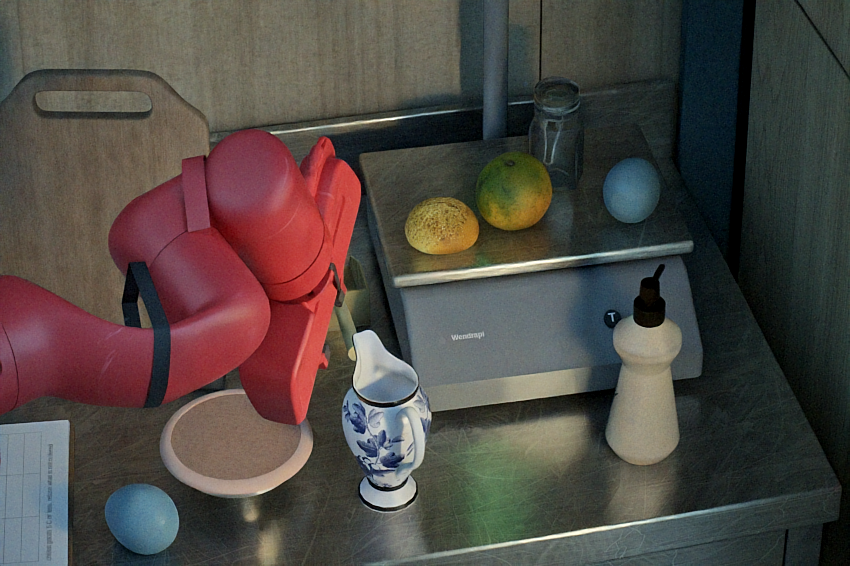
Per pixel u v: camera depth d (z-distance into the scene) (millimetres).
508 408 2248
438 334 2236
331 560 2063
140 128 2137
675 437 2168
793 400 2250
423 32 2512
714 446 2192
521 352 2235
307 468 2173
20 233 2196
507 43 2438
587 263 2282
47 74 2116
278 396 1770
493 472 2166
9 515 2107
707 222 2684
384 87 2534
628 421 2149
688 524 2116
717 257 2462
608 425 2179
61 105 2460
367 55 2511
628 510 2116
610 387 2251
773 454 2180
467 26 2520
